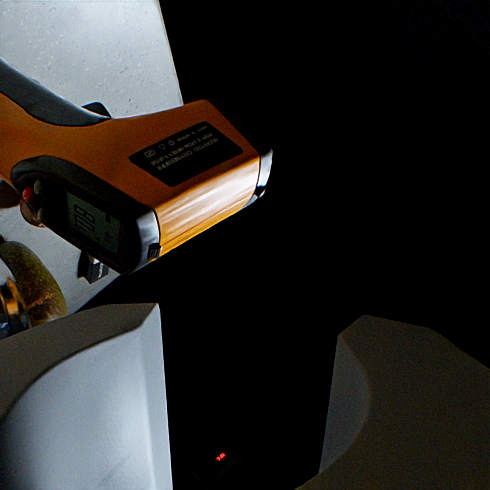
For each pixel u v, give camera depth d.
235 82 1.690
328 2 1.490
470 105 1.478
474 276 2.272
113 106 0.311
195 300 2.830
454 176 1.866
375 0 1.443
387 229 2.644
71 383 0.074
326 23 1.612
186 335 2.853
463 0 1.141
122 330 0.084
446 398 0.059
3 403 0.060
